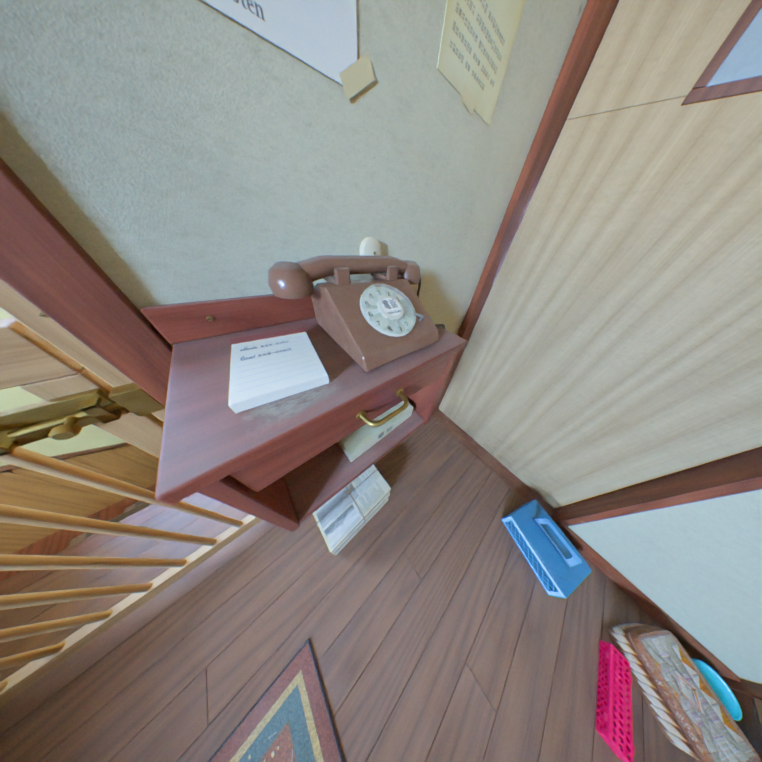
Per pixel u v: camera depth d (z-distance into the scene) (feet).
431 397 1.467
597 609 2.139
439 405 4.193
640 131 1.272
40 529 2.346
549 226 1.779
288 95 0.621
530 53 1.089
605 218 1.515
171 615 1.795
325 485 1.182
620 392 1.827
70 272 0.526
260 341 0.765
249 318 0.875
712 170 1.145
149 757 1.336
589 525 2.335
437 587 2.130
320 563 2.173
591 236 1.605
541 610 2.085
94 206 0.514
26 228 0.458
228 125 0.580
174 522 2.302
